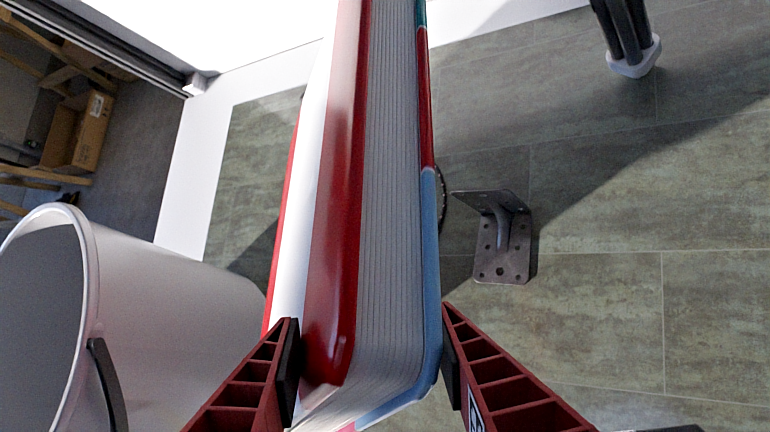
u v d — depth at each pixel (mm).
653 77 435
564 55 489
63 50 2436
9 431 523
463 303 481
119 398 398
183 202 805
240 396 113
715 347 359
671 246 392
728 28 410
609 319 404
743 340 350
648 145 422
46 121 3133
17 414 542
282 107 721
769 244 356
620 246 414
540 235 455
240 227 703
